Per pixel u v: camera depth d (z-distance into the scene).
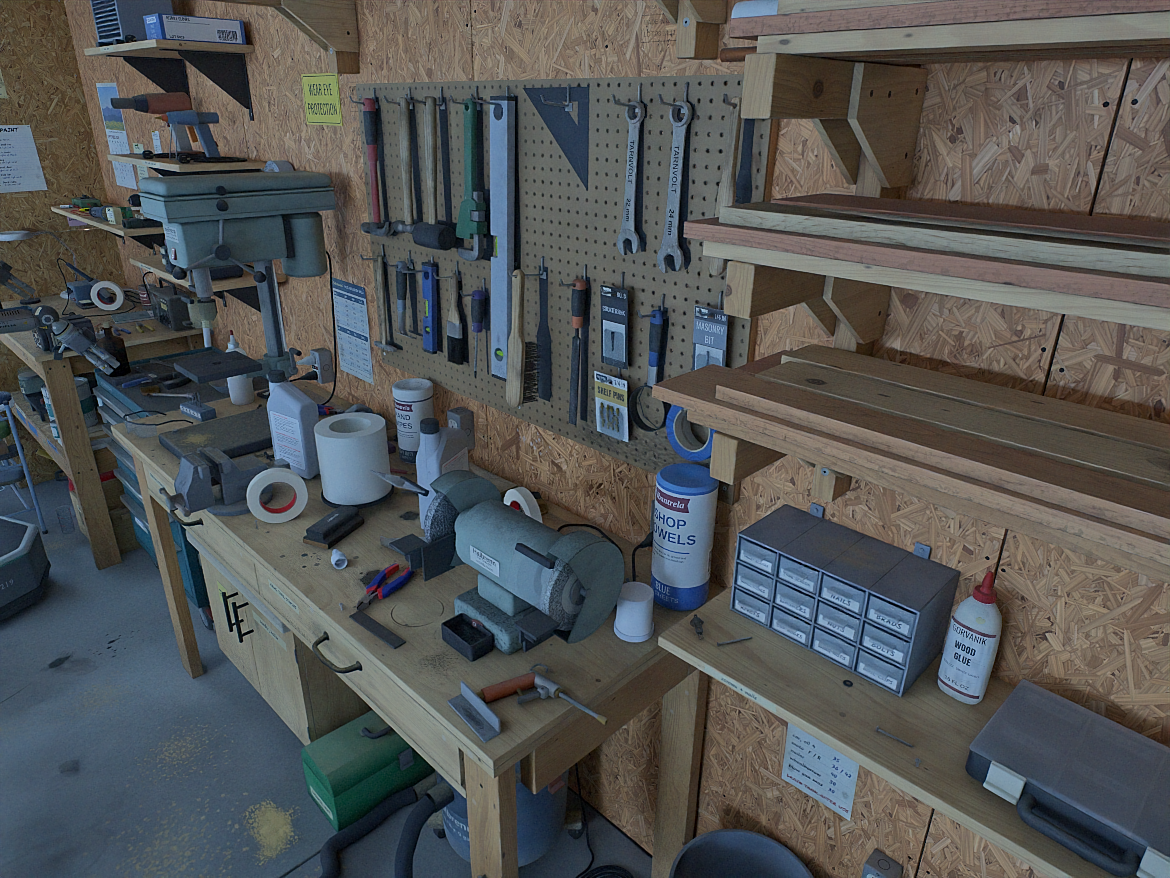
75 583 3.095
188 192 1.846
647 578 1.573
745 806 1.683
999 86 0.977
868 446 0.863
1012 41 0.676
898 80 0.974
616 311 1.484
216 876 1.927
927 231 0.767
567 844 2.022
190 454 1.780
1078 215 0.887
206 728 2.384
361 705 2.248
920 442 0.827
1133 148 0.898
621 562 1.309
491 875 1.311
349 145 2.086
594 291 1.554
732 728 1.645
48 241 3.622
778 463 1.374
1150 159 0.890
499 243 1.656
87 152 3.631
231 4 2.338
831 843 1.533
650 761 1.882
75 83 3.524
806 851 1.588
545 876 1.937
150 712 2.443
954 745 1.062
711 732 1.696
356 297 2.281
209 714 2.438
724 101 1.234
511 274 1.574
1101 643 1.072
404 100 1.775
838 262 0.820
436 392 2.115
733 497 1.439
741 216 0.908
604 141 1.423
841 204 0.964
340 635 1.424
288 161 2.353
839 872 1.539
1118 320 0.656
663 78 1.296
